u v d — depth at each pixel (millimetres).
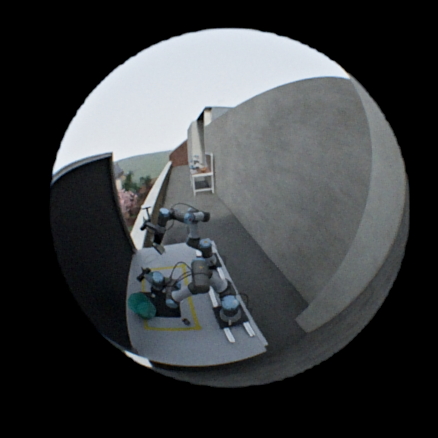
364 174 611
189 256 1225
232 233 2957
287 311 1277
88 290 241
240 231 3017
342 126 662
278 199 1824
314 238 1277
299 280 1516
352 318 180
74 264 210
